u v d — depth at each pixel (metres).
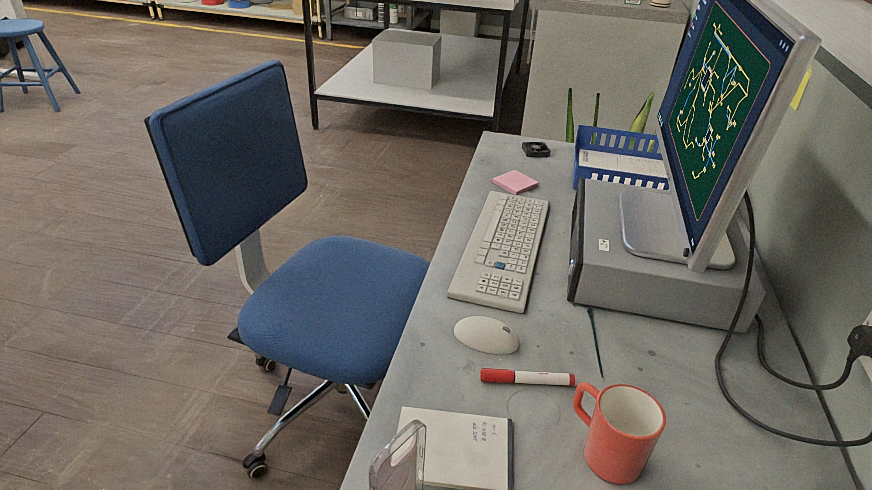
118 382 1.700
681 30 2.154
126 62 4.068
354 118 3.436
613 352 0.871
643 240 0.945
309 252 1.538
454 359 0.843
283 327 1.296
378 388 1.731
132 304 1.984
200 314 1.959
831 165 0.924
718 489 0.688
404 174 2.876
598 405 0.664
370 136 3.234
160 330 1.887
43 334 1.845
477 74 3.529
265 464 1.464
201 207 1.192
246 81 1.269
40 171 2.718
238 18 5.219
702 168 0.781
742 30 0.747
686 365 0.856
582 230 0.984
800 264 0.970
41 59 3.643
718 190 0.699
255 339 1.287
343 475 1.485
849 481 0.706
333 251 1.551
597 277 0.916
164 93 3.616
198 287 2.076
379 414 0.754
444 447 0.708
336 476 1.482
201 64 4.113
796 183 1.037
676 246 0.935
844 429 0.770
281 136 1.396
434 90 3.255
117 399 1.649
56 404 1.624
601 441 0.663
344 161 2.962
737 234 0.998
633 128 1.846
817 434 0.763
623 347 0.881
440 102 3.104
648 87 2.297
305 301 1.381
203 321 1.932
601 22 2.201
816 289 0.904
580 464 0.707
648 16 2.153
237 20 5.160
